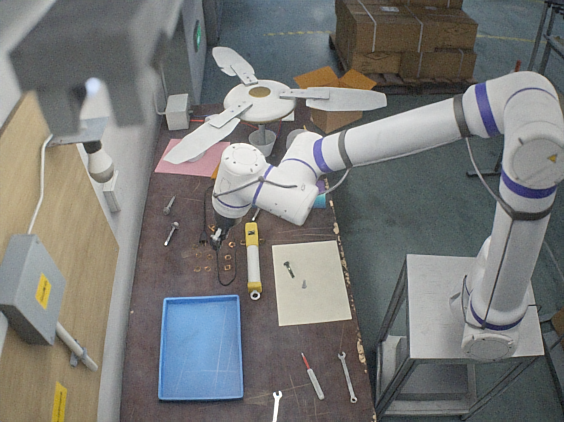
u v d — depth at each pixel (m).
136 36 0.229
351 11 3.360
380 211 2.657
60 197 0.858
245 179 0.973
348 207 2.690
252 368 1.119
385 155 0.944
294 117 1.931
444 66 3.483
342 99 1.445
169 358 1.136
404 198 2.729
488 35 4.641
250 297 1.286
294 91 1.467
